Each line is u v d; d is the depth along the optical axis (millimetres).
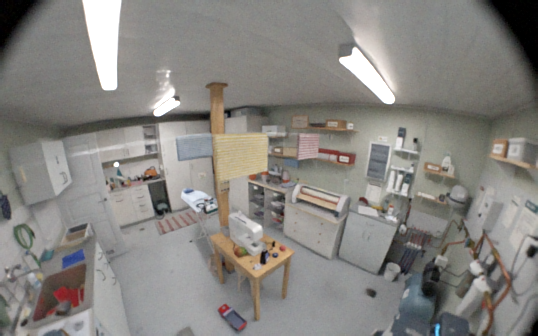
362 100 1908
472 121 1140
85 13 261
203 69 1048
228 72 1158
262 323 1617
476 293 583
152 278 2094
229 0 384
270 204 3161
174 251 2686
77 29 311
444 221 1610
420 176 1758
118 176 3080
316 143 2420
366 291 1911
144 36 507
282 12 455
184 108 2859
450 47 394
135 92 1329
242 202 3829
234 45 725
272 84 1545
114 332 918
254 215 3858
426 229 1804
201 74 1152
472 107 965
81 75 659
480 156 1165
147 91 1383
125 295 1753
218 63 961
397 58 653
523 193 481
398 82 1002
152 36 524
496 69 357
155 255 2550
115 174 3243
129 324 1409
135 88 1209
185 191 2728
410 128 1700
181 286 2030
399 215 1989
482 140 1109
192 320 1598
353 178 2475
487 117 997
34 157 914
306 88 1640
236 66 1039
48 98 766
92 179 1935
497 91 519
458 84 680
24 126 965
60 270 941
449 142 1399
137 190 3219
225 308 1662
